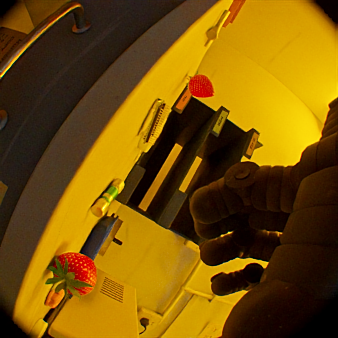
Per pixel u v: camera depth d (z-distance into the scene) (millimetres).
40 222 83
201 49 245
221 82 849
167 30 116
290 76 849
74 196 101
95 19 131
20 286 72
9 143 102
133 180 329
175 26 118
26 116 108
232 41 882
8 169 100
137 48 109
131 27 133
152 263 662
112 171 175
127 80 104
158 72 120
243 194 64
